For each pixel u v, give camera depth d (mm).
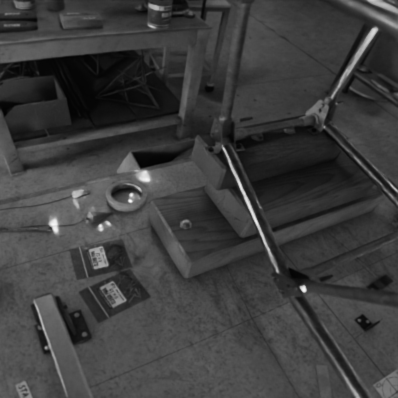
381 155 2612
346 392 687
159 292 781
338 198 851
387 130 2856
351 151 775
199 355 701
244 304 789
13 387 616
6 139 1799
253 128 738
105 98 2240
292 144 764
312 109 803
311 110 806
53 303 572
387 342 770
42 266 783
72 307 731
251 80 3085
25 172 2032
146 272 809
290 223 842
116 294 755
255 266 859
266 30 3893
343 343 756
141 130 2423
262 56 3435
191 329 735
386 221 1021
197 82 2047
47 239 831
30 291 741
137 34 1639
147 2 1747
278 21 4132
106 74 2462
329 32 4130
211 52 3343
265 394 667
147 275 805
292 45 3715
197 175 1041
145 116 2198
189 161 1077
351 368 507
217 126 678
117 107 2220
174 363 684
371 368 726
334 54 3716
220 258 792
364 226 996
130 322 727
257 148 738
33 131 1970
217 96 2837
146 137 2381
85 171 2100
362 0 303
